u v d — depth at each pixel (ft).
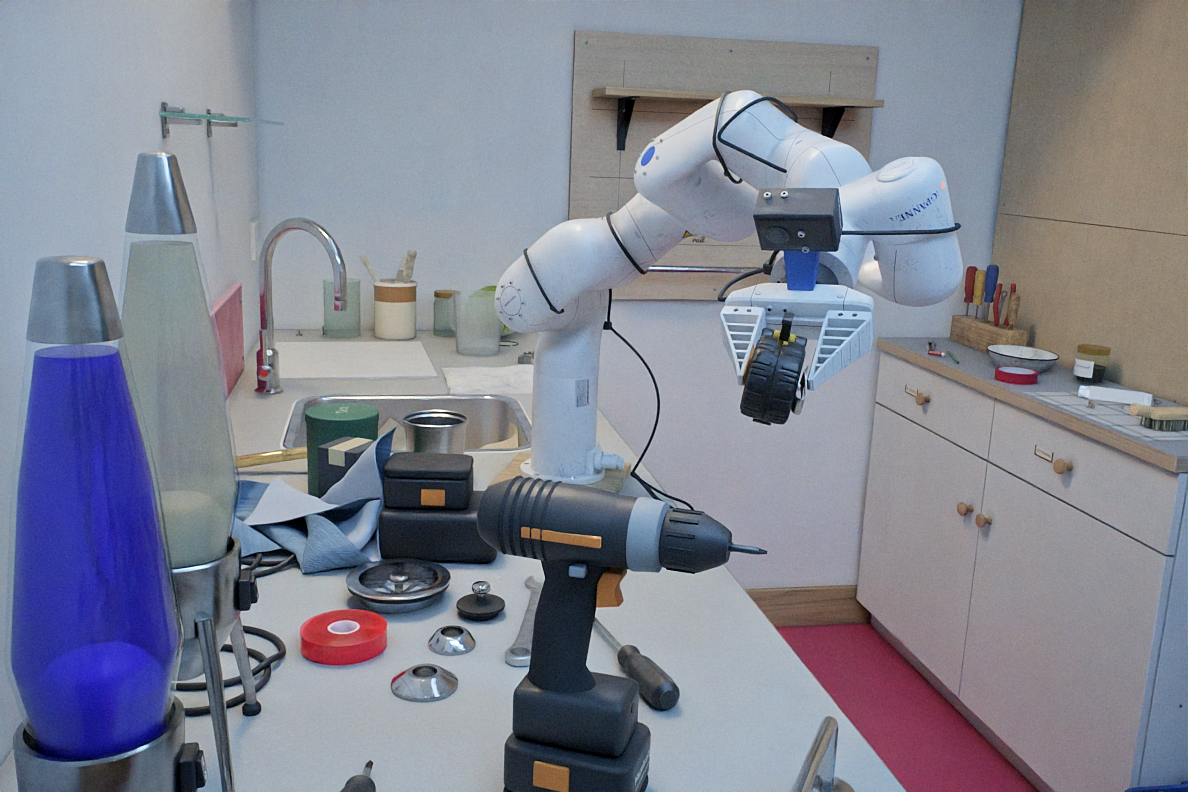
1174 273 7.863
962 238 10.138
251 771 2.826
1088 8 8.803
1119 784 6.964
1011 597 8.103
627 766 2.616
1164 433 6.889
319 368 7.583
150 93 4.710
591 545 2.519
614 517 2.524
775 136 3.887
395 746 2.962
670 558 2.503
